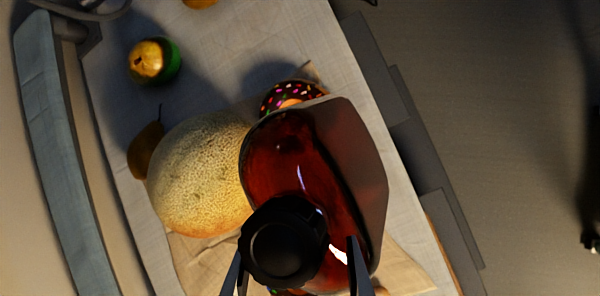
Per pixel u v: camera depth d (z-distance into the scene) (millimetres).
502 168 1431
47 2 464
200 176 510
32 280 541
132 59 573
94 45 663
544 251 1446
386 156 600
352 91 594
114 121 680
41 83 535
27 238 550
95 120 748
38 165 558
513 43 1353
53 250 592
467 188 1464
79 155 597
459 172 1461
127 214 701
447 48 1399
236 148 530
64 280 597
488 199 1456
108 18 585
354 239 208
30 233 558
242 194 542
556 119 1368
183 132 518
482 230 1476
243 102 627
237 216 556
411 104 1448
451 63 1405
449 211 1178
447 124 1442
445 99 1430
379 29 1431
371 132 598
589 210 1394
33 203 575
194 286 691
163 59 582
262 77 616
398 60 1437
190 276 690
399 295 626
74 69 717
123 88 667
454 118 1435
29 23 527
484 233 1477
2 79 546
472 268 1190
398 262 618
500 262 1481
